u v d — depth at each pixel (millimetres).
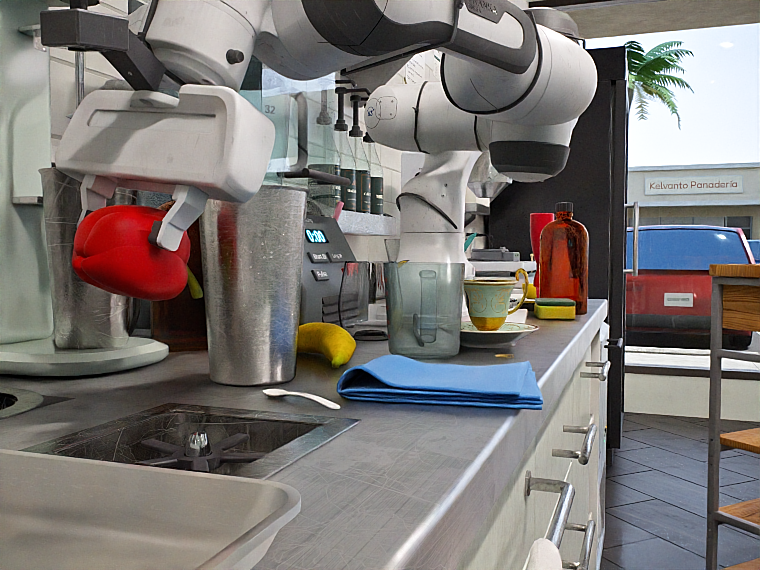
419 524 318
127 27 511
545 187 3425
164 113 561
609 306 3358
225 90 520
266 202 621
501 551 571
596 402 1836
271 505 287
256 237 622
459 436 469
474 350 877
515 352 861
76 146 596
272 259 629
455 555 361
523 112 785
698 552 2476
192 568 270
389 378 596
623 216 3311
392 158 2261
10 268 749
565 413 1032
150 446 483
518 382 595
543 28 781
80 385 641
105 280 540
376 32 558
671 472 3375
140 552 285
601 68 3320
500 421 510
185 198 528
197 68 561
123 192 722
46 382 655
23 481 329
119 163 563
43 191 714
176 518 300
